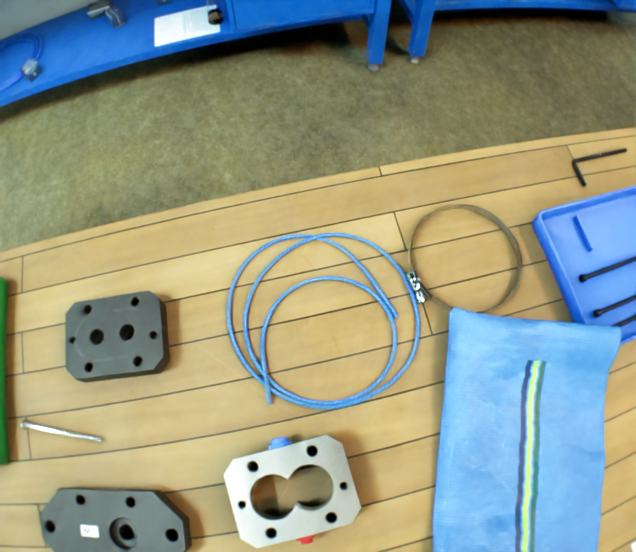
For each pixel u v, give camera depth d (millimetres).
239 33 1560
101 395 397
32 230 1468
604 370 383
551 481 361
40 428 375
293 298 433
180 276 442
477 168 488
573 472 362
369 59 1668
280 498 366
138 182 1534
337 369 408
